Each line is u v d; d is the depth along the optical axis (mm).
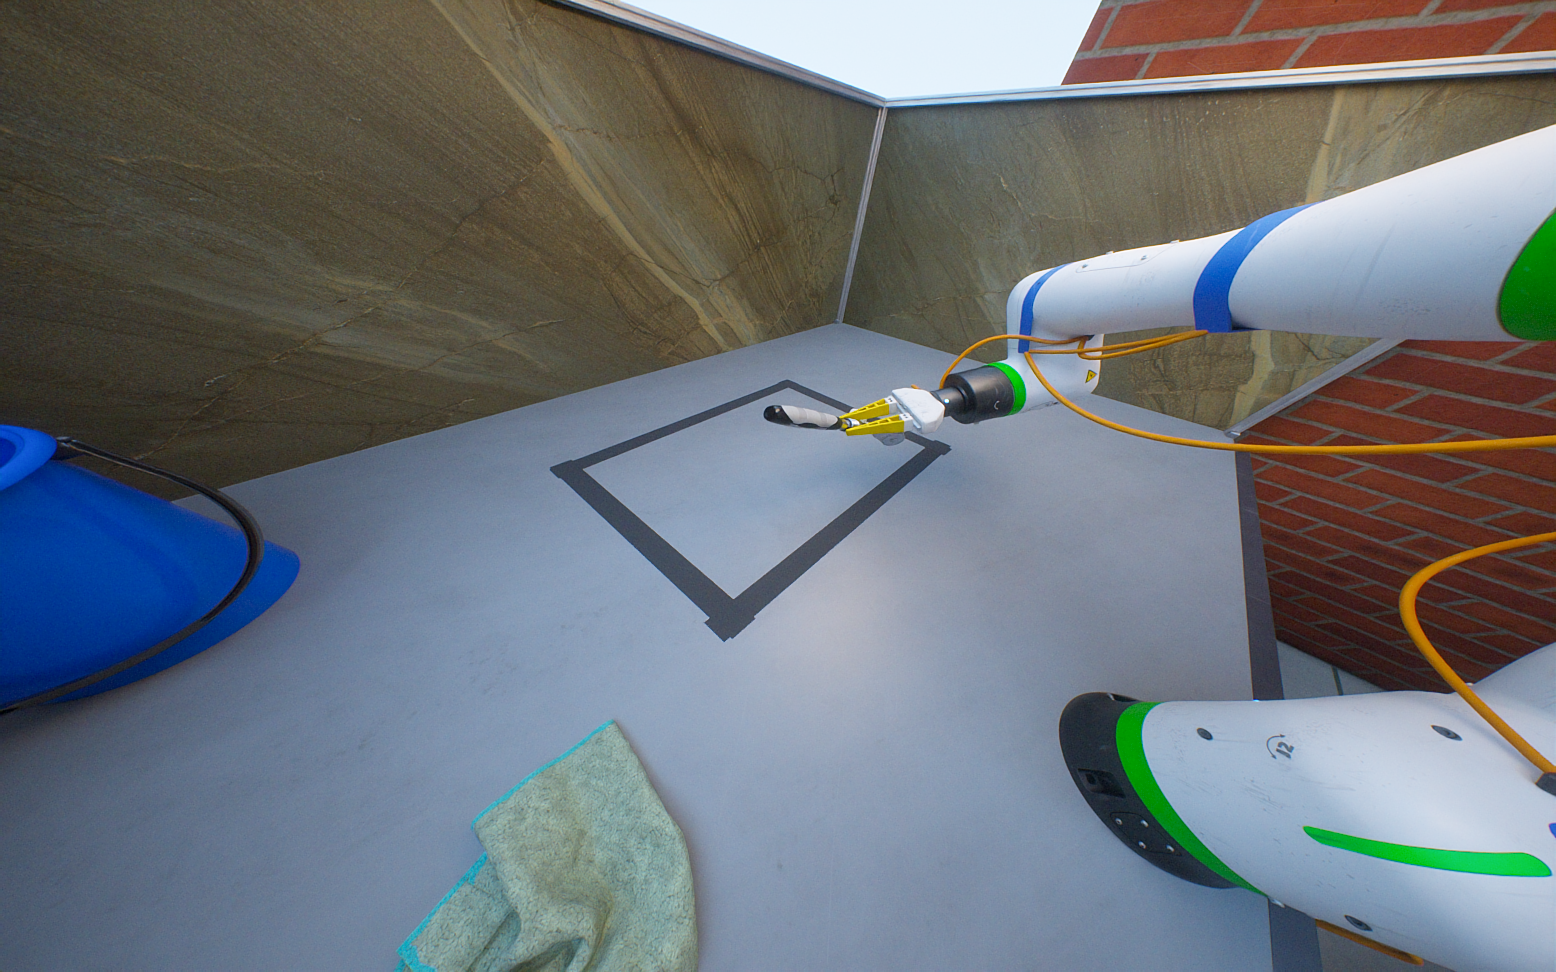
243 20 352
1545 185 139
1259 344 768
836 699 371
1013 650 423
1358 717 218
